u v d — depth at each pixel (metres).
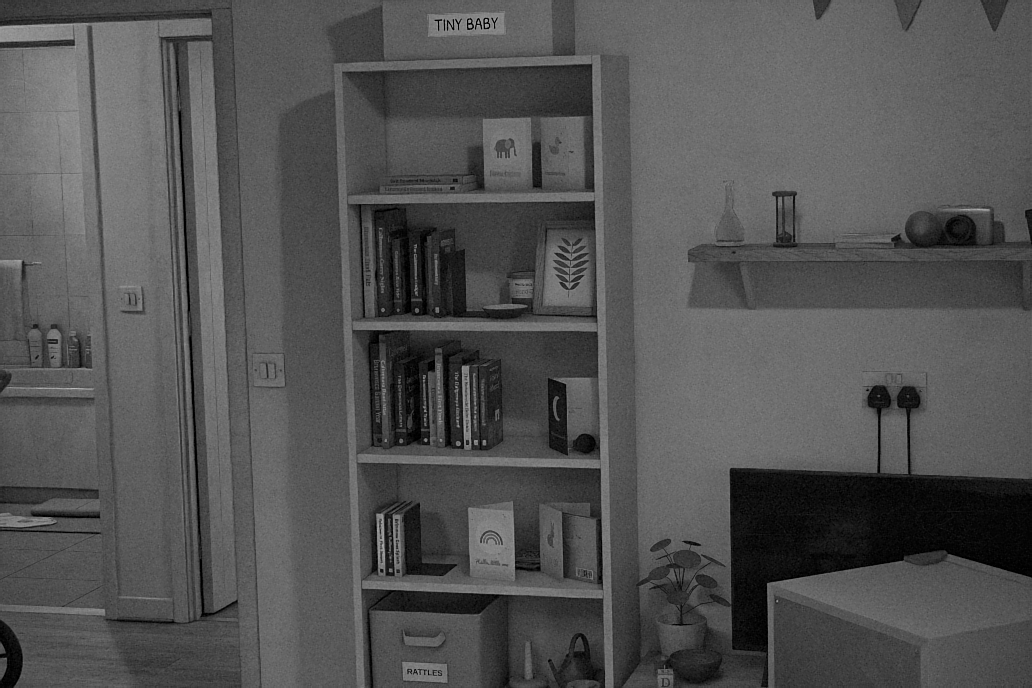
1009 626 3.562
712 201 4.640
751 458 4.692
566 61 4.363
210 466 7.073
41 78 9.651
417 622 4.643
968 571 3.946
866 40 4.502
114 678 6.367
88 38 6.843
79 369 9.729
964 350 4.531
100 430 7.013
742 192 4.619
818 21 4.524
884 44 4.492
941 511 4.381
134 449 7.003
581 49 4.676
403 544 4.680
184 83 6.890
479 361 4.683
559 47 4.451
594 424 4.602
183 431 6.961
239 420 5.011
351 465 4.617
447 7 4.434
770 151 4.590
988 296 4.502
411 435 4.738
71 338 9.732
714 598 4.635
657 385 4.730
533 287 4.627
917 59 4.478
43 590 7.539
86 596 7.428
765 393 4.664
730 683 4.510
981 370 4.527
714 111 4.612
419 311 4.663
